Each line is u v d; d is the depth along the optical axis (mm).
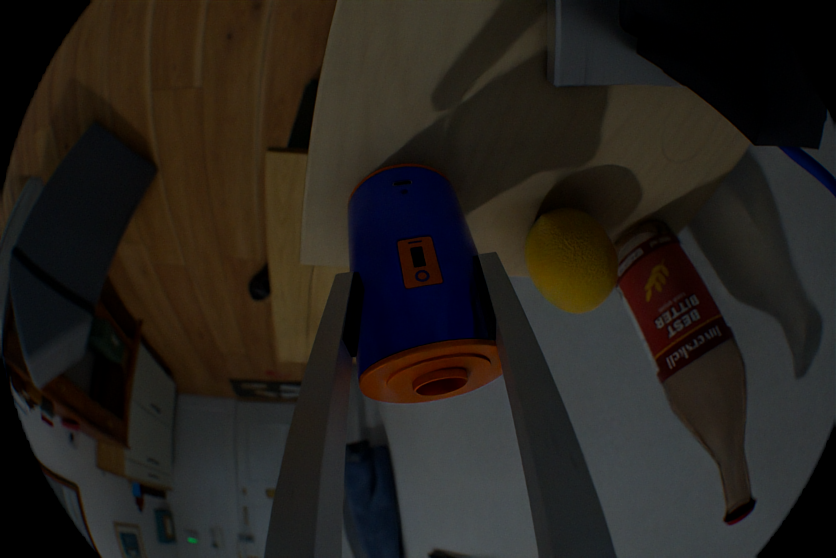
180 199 1050
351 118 136
